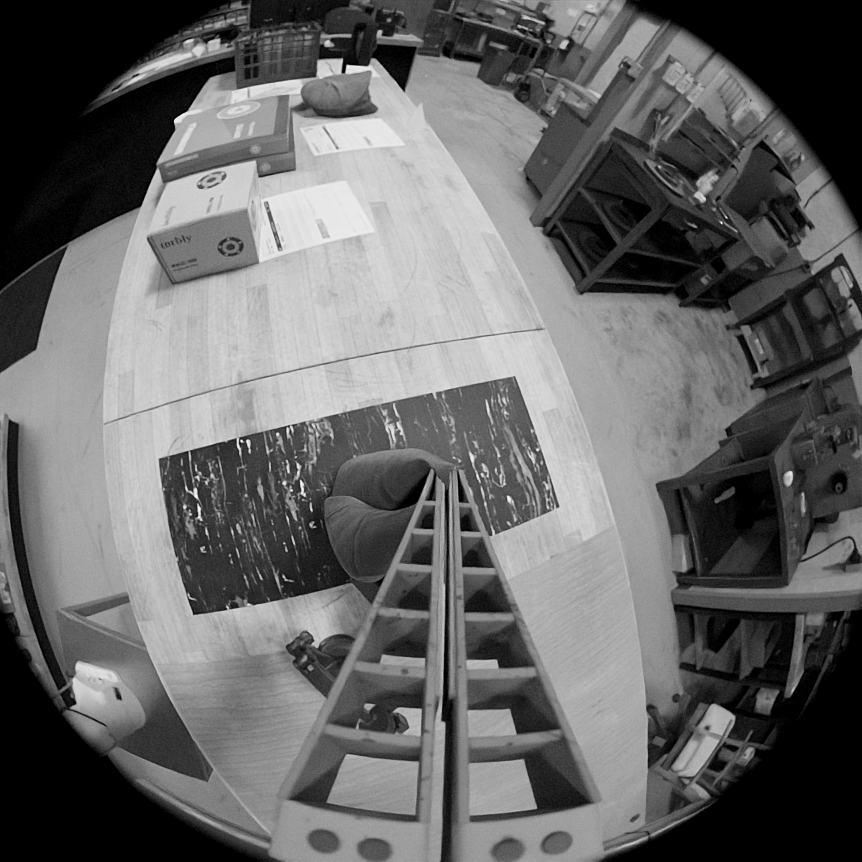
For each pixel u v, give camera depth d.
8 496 0.657
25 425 0.845
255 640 0.400
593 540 0.577
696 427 1.891
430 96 2.390
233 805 0.638
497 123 2.453
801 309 1.654
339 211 0.644
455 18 2.472
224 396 0.488
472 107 2.482
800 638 0.619
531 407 0.620
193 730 0.303
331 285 0.588
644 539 1.541
